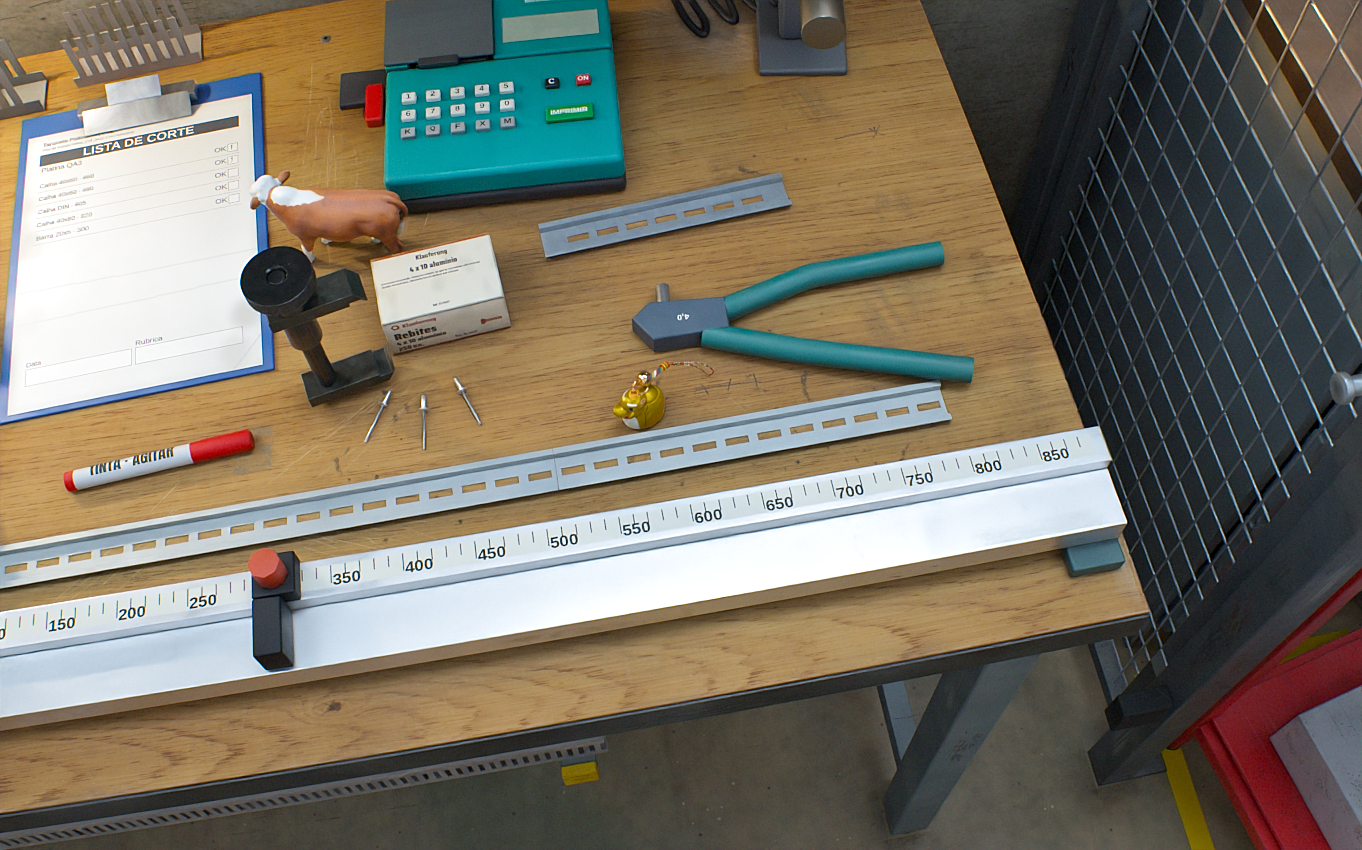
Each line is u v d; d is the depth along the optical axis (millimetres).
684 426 977
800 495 896
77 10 1156
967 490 904
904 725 1610
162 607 868
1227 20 1253
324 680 893
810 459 968
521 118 1084
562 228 1081
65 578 937
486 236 1026
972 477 899
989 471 901
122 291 1061
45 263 1078
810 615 908
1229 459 1411
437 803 1735
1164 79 1413
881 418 983
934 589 914
